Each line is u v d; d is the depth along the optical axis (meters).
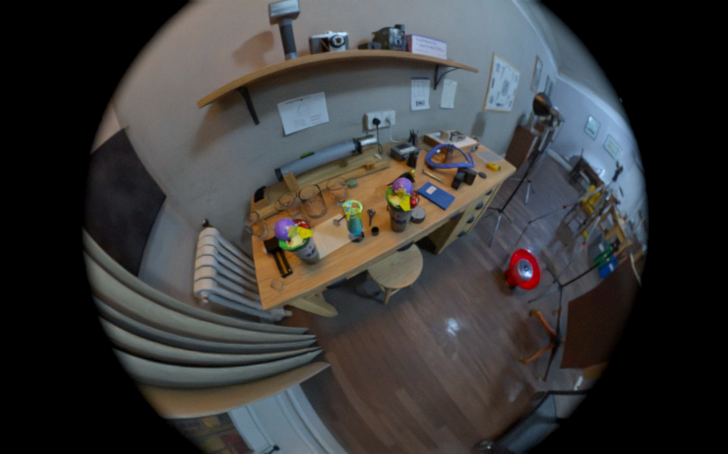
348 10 0.281
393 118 0.746
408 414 0.560
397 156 0.786
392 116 0.765
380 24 0.371
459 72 0.695
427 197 0.609
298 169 0.599
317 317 1.049
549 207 1.475
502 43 0.490
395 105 0.755
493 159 0.800
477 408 0.463
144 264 0.214
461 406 0.518
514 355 0.650
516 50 0.538
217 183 0.573
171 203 0.448
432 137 0.857
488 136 1.412
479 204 0.888
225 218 0.714
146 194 0.249
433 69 0.641
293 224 0.370
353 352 0.889
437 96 0.802
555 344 0.442
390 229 0.545
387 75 0.602
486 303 0.978
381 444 0.393
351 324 1.013
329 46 0.321
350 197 0.650
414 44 0.434
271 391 0.264
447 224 1.007
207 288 0.424
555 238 1.177
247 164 0.611
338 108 0.646
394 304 1.081
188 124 0.323
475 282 1.098
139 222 0.201
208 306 0.500
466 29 0.416
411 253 0.839
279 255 0.492
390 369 0.798
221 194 0.620
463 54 0.582
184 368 0.090
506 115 1.277
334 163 0.751
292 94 0.503
